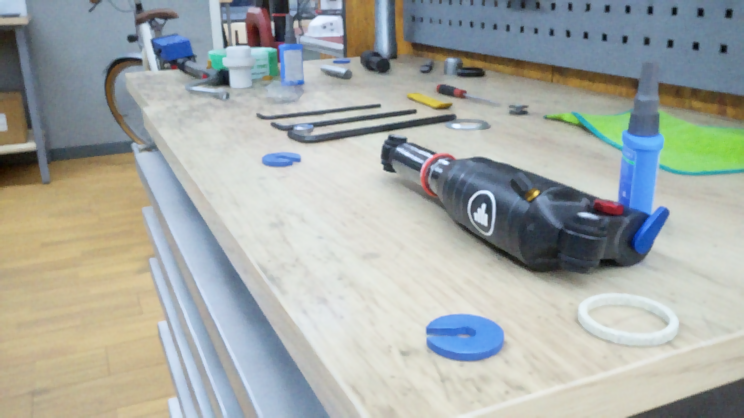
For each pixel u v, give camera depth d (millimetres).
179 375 846
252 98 985
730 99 789
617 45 914
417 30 1420
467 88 1032
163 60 2757
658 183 550
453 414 266
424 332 328
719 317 336
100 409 1788
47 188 3732
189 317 618
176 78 1204
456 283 379
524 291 368
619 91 947
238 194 545
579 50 982
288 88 1068
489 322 326
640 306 345
